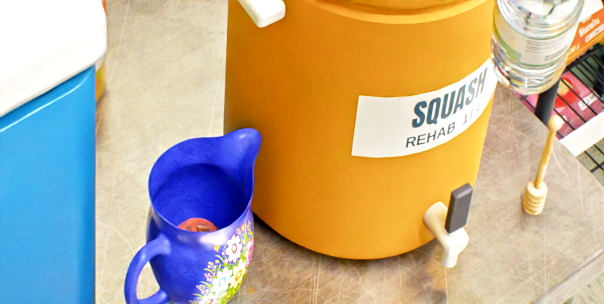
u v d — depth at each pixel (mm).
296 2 1100
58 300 1151
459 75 1148
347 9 1084
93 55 1003
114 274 1255
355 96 1137
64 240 1108
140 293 1244
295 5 1103
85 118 1041
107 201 1308
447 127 1186
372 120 1153
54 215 1080
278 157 1222
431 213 1248
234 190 1228
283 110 1183
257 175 1261
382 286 1268
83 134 1050
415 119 1159
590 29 1795
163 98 1398
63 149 1040
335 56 1114
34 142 1012
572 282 1303
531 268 1293
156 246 1150
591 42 1810
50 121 1011
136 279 1146
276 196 1254
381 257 1273
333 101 1146
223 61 1437
